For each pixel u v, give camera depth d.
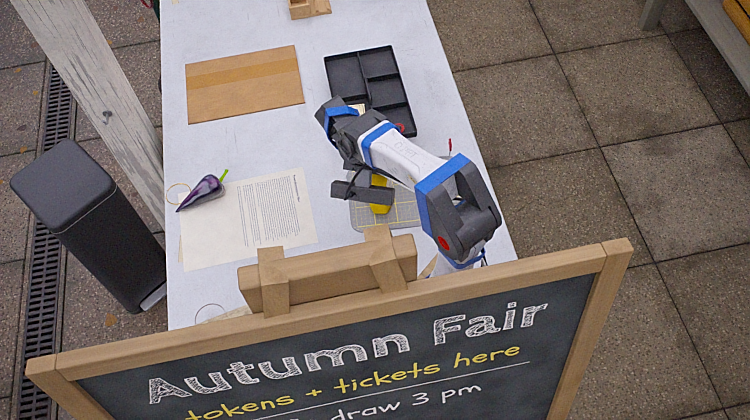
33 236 2.319
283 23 1.773
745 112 2.466
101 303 2.166
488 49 2.700
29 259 2.269
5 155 2.526
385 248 0.529
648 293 2.095
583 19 2.769
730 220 2.222
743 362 1.961
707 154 2.372
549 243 2.208
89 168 1.715
